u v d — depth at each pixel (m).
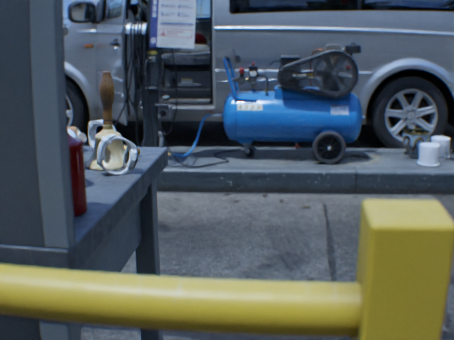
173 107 5.166
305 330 0.479
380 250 0.440
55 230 0.632
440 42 4.699
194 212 3.526
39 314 0.509
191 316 0.486
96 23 4.901
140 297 0.492
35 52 0.587
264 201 3.724
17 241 0.642
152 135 3.878
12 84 0.599
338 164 4.013
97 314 0.498
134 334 2.126
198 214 3.489
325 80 3.890
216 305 0.484
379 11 4.726
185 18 3.821
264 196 3.830
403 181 3.817
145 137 4.086
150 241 1.141
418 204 0.481
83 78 5.154
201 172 3.920
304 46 4.860
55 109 0.599
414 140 4.191
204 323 0.488
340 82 3.880
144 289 0.497
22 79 0.596
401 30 4.723
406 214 0.456
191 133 5.975
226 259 2.824
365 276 0.454
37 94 0.598
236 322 0.483
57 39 0.585
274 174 3.881
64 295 0.501
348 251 2.883
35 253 0.641
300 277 2.607
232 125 4.067
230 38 4.924
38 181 0.622
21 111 0.605
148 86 3.994
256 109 4.030
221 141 5.568
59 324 0.683
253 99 4.042
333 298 0.477
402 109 4.951
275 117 4.013
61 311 0.503
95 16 4.891
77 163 0.731
